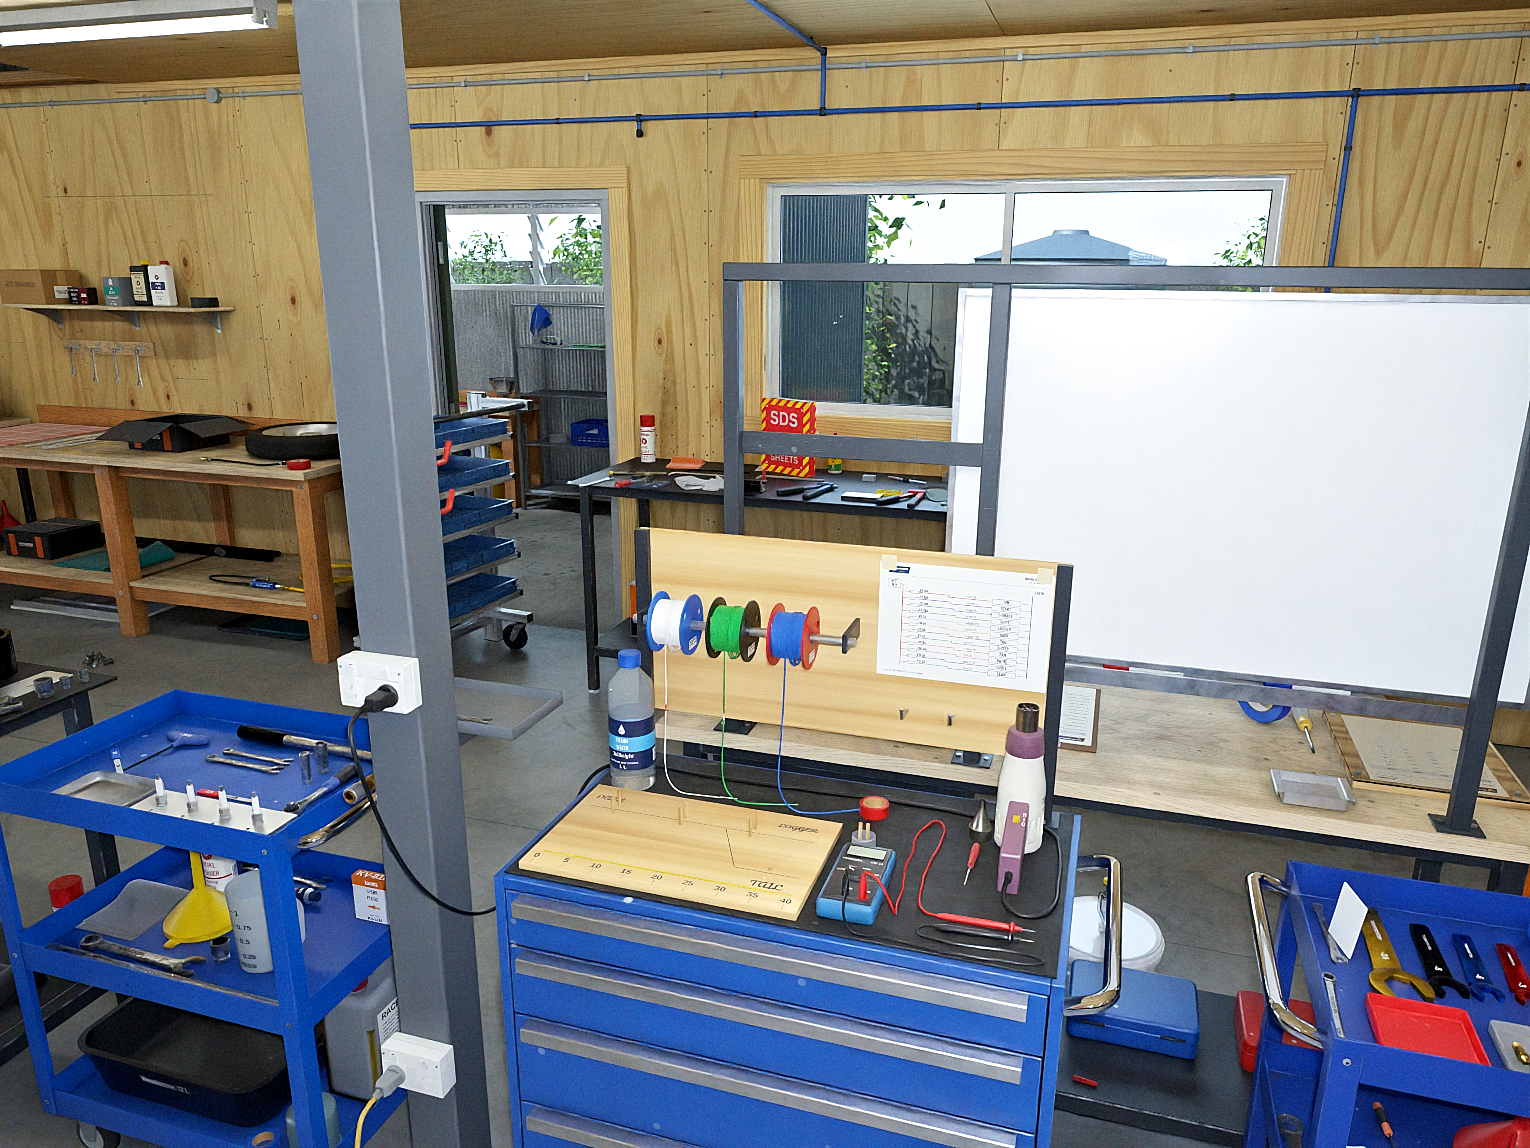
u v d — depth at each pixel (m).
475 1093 1.937
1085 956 2.526
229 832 1.798
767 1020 1.515
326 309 1.527
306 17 1.418
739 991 1.549
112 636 5.291
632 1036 1.632
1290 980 1.776
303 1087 1.907
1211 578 1.774
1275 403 1.676
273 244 5.270
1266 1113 1.714
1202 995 2.394
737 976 1.543
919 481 4.370
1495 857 1.711
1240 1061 2.175
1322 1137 1.364
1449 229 3.793
